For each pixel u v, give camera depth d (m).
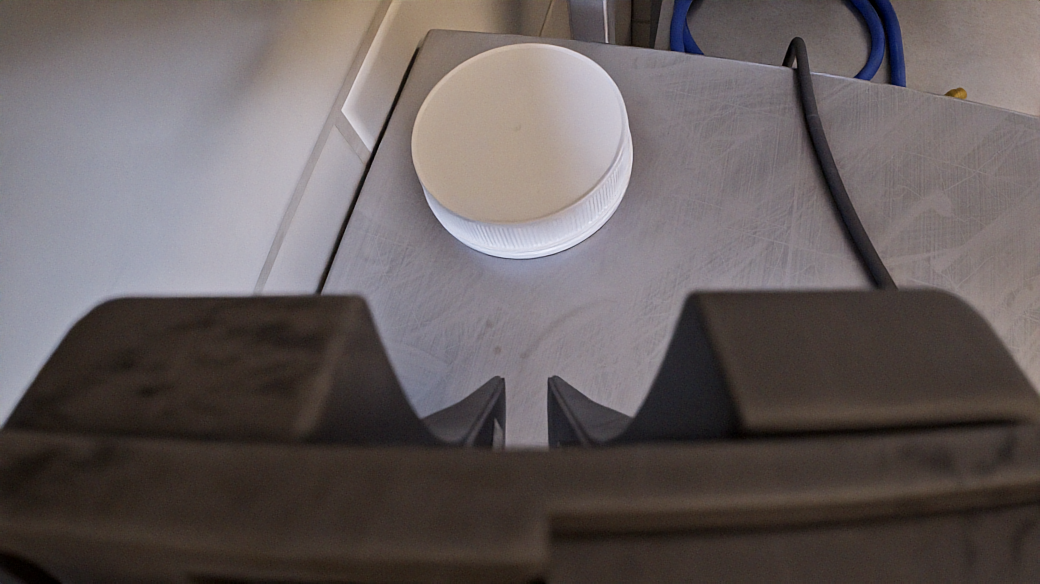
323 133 0.254
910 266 0.208
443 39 0.287
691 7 0.684
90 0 0.135
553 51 0.238
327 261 0.277
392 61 0.292
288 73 0.220
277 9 0.205
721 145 0.240
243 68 0.196
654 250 0.229
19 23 0.119
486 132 0.230
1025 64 0.580
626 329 0.221
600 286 0.228
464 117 0.234
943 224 0.211
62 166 0.140
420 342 0.234
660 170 0.241
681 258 0.226
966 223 0.209
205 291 0.202
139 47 0.154
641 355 0.216
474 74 0.241
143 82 0.158
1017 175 0.211
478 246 0.237
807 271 0.215
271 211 0.229
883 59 0.614
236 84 0.195
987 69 0.586
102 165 0.152
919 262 0.208
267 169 0.221
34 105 0.128
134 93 0.156
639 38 1.111
